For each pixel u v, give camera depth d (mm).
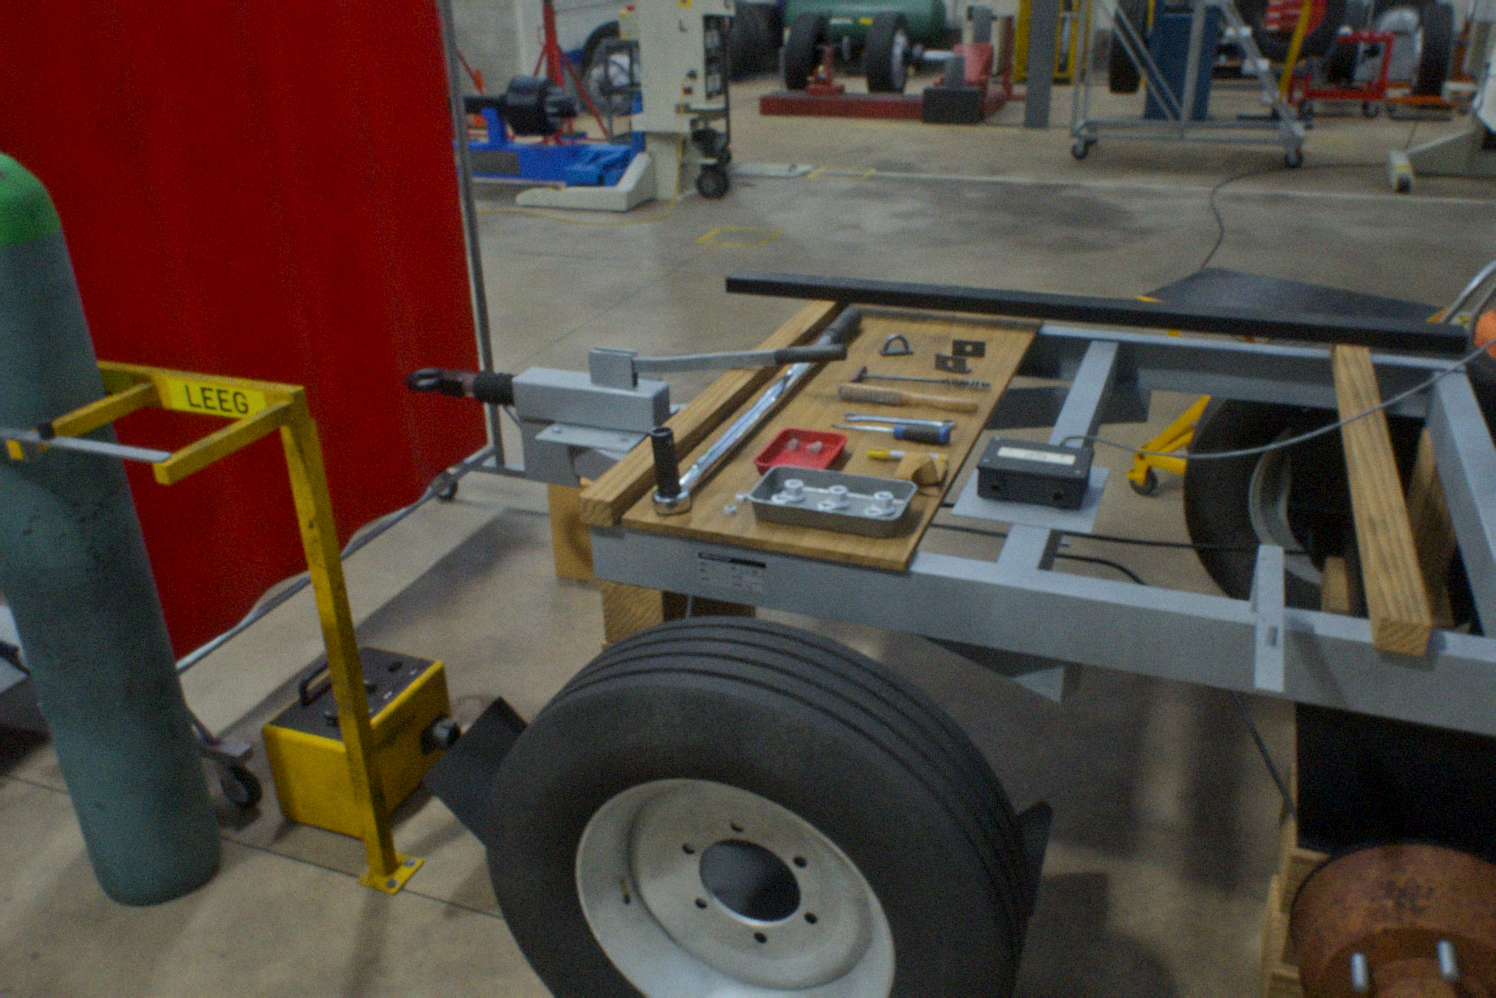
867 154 9529
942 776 1600
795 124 10979
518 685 3015
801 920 1813
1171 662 1739
